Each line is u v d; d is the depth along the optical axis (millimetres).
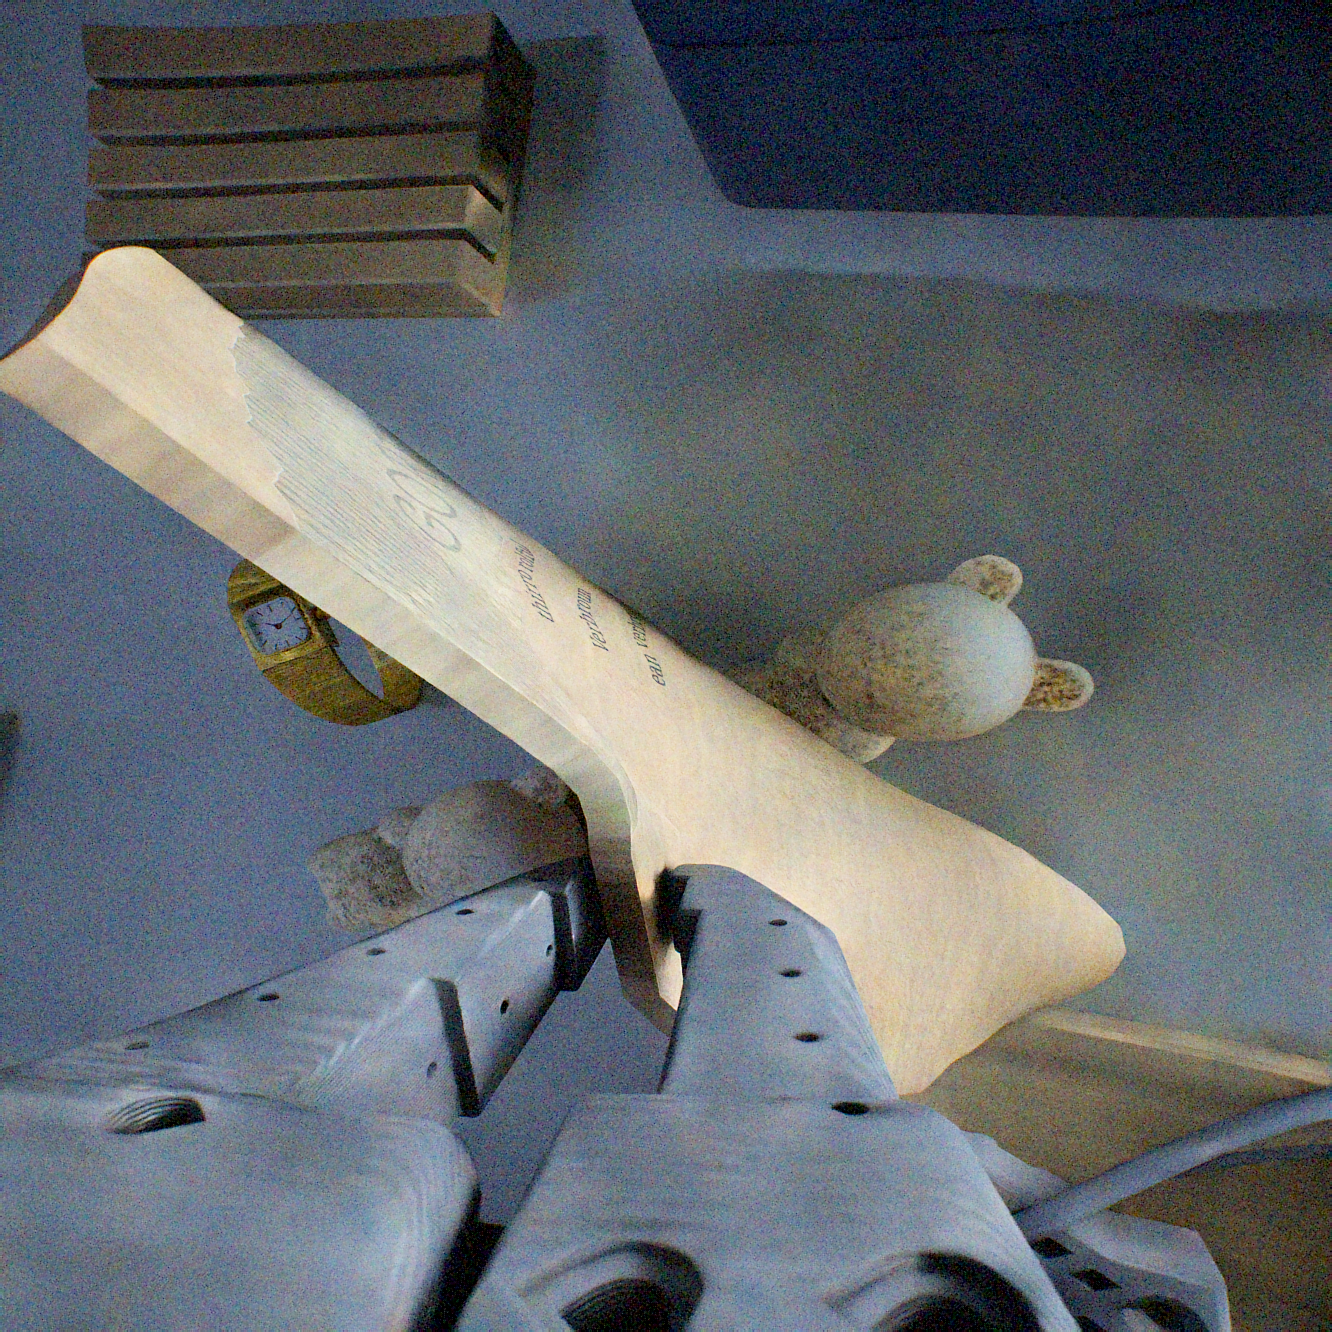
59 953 276
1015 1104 198
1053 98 165
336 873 226
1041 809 209
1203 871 201
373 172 225
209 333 133
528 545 167
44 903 277
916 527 215
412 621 74
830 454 220
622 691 144
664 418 230
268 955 258
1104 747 205
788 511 222
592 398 234
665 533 230
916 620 179
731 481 226
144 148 241
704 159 227
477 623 101
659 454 230
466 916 93
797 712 196
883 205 210
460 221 219
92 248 272
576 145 235
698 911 93
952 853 169
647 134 231
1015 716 210
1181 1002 202
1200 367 200
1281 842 197
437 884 204
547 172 237
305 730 255
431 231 223
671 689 154
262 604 211
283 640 212
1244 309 198
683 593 229
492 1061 86
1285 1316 187
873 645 182
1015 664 179
